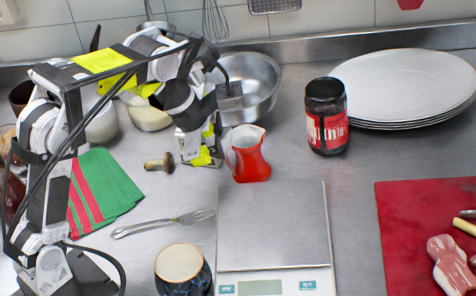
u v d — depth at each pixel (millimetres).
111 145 1485
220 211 1233
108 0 1518
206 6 1483
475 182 1175
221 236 1196
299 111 1415
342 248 1171
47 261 1128
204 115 1212
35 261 1129
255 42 1501
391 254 1121
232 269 1145
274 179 1310
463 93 1289
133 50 1090
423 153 1264
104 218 1338
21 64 1664
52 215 1104
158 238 1283
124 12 1531
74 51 1630
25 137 1040
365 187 1245
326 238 1140
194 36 1170
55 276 1156
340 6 1425
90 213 1354
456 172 1218
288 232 1167
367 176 1260
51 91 1020
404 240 1133
